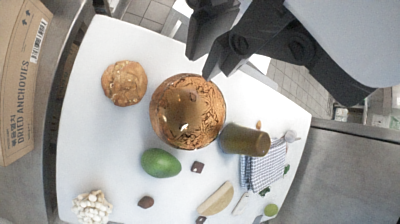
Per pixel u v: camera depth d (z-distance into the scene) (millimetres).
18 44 142
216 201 400
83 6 259
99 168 305
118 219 325
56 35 238
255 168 402
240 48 56
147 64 329
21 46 152
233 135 366
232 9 67
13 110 159
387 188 204
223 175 435
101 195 283
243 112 439
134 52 316
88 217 233
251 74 460
